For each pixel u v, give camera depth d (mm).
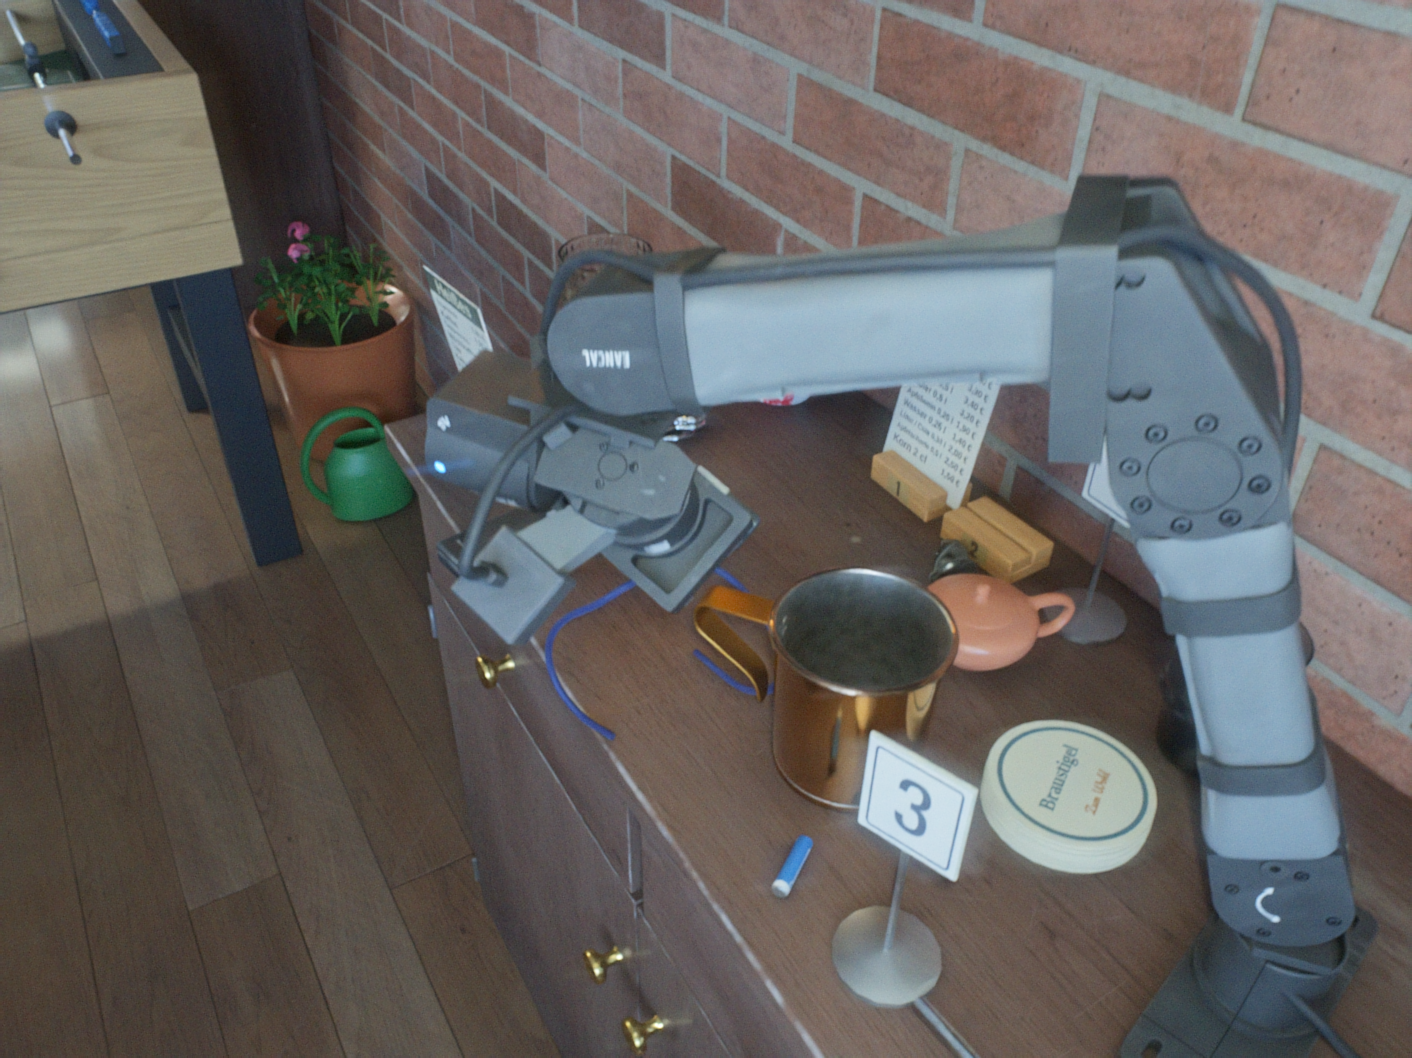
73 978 1576
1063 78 849
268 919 1654
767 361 492
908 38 977
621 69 1444
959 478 995
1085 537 974
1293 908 572
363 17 2326
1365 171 680
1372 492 734
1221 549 467
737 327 486
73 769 1868
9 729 1934
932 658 763
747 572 952
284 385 2459
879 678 816
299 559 2304
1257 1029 624
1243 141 742
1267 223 743
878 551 977
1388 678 765
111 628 2137
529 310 1995
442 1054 1500
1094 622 898
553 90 1634
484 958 1611
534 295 1953
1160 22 766
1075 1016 645
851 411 1157
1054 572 958
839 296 467
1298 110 700
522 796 1155
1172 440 435
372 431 2393
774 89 1169
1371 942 675
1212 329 410
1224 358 411
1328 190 702
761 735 809
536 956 1359
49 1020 1528
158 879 1705
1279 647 493
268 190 2878
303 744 1918
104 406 2754
